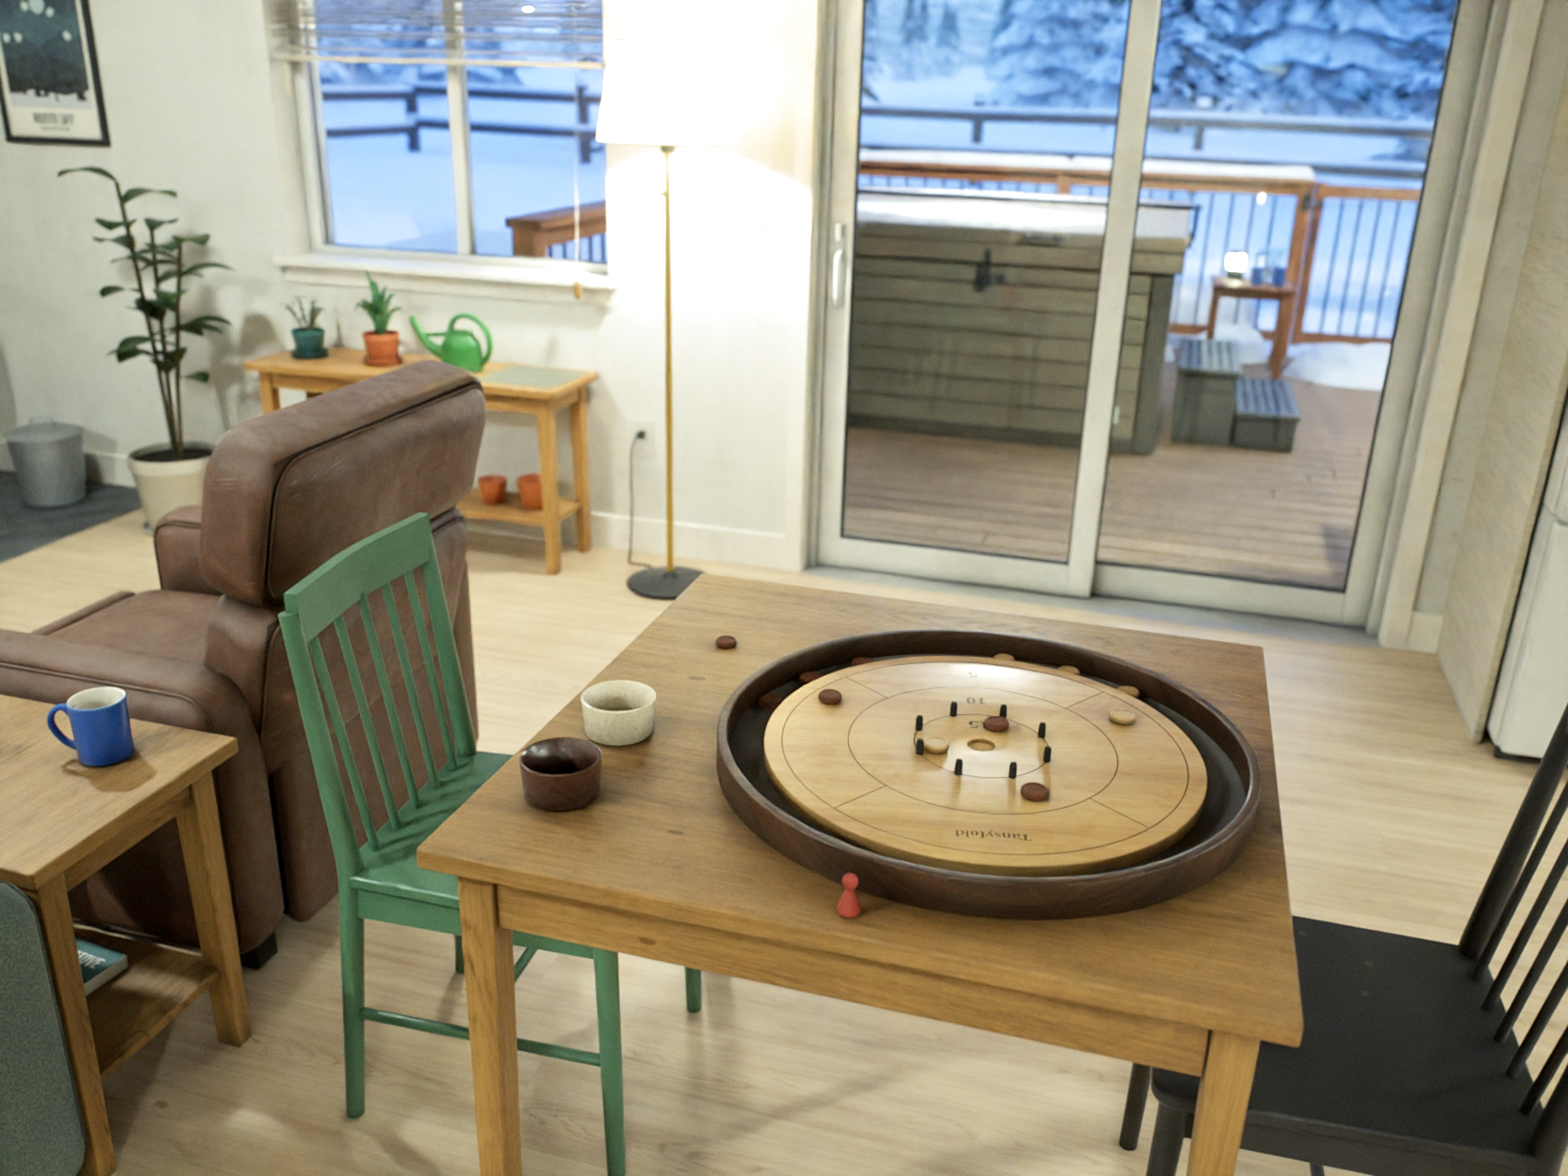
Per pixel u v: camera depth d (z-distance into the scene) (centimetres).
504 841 145.4
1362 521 392.4
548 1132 203.9
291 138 447.3
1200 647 201.0
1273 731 338.3
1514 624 321.7
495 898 147.6
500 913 148.1
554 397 405.2
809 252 400.0
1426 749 331.1
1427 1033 162.3
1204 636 396.0
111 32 444.1
